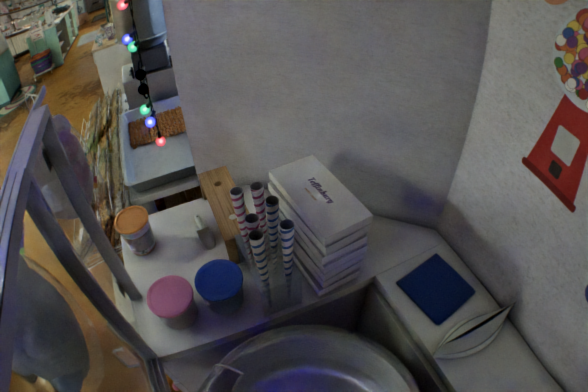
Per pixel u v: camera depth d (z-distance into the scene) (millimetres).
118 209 1320
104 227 1336
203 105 1157
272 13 856
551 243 671
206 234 1158
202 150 1306
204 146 1288
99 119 1997
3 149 3457
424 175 1023
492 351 795
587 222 550
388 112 934
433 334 865
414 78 839
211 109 1157
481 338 797
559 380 674
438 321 882
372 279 1029
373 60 850
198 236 1117
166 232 1170
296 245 987
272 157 1203
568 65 495
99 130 1925
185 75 1097
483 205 894
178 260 1084
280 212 1012
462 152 918
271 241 928
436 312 903
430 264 1022
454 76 788
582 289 584
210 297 870
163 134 1692
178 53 1045
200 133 1250
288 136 1119
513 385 701
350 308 1102
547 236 681
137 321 923
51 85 4797
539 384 685
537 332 746
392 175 1069
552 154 613
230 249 1014
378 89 900
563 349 653
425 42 762
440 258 1036
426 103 871
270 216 853
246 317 938
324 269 874
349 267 957
